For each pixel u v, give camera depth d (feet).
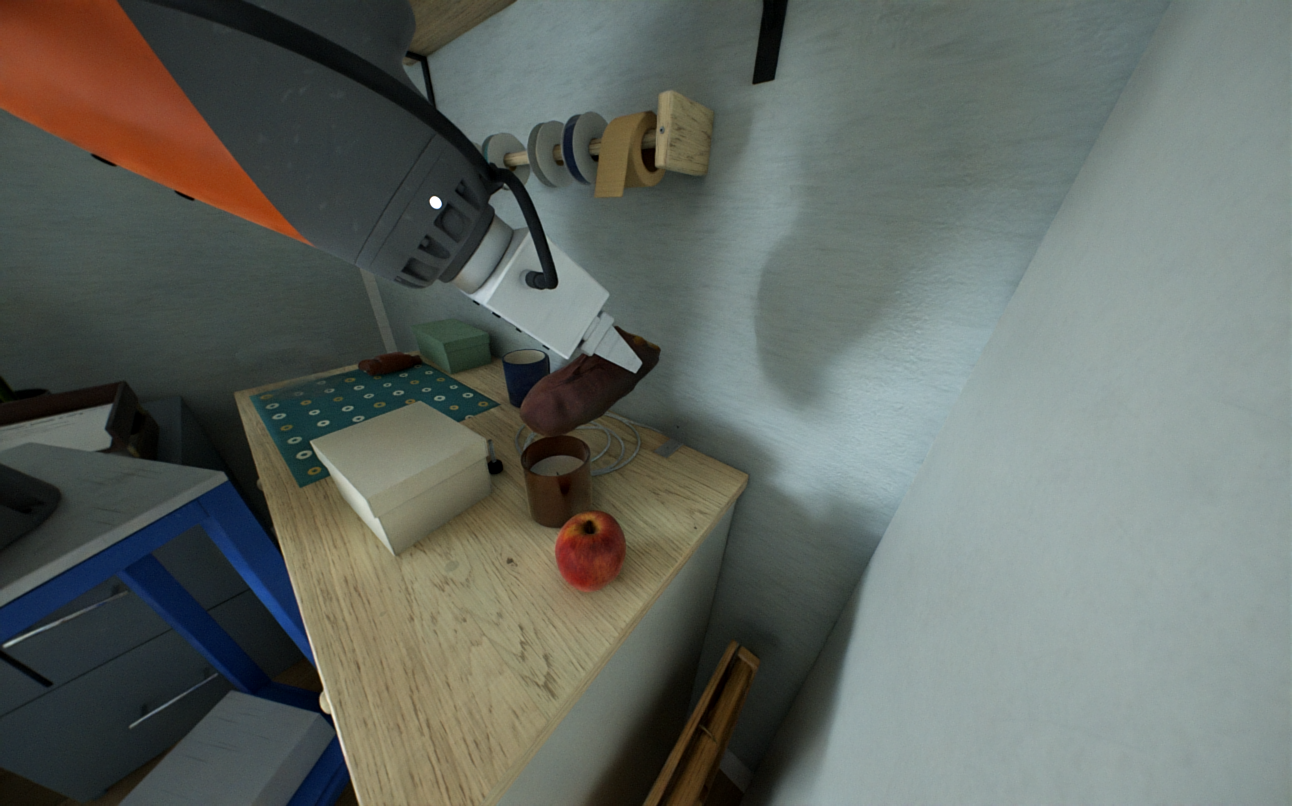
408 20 0.555
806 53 1.013
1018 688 0.305
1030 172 0.826
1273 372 0.207
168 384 3.459
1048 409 0.456
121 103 0.402
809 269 1.200
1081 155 0.773
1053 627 0.294
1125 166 0.530
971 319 0.978
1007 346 0.742
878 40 0.912
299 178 0.499
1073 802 0.219
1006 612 0.367
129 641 2.396
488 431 1.870
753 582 1.894
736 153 1.224
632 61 1.353
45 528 1.289
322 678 0.862
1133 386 0.319
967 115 0.858
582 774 1.219
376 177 0.535
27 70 0.371
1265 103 0.302
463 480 1.313
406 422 1.417
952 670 0.425
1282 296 0.220
